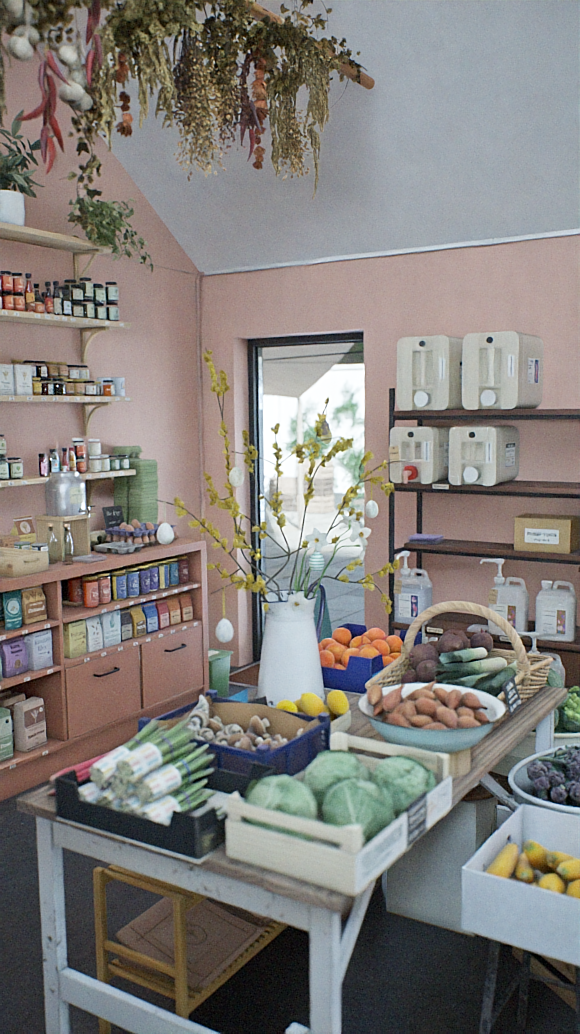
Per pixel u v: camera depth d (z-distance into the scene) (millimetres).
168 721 2438
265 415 15670
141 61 2644
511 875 2342
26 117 2286
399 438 4712
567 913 1968
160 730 2198
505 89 3998
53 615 4176
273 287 5537
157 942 2469
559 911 1978
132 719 4647
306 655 2815
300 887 1759
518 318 4761
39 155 4670
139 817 1930
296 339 5663
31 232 4373
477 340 4489
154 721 2234
